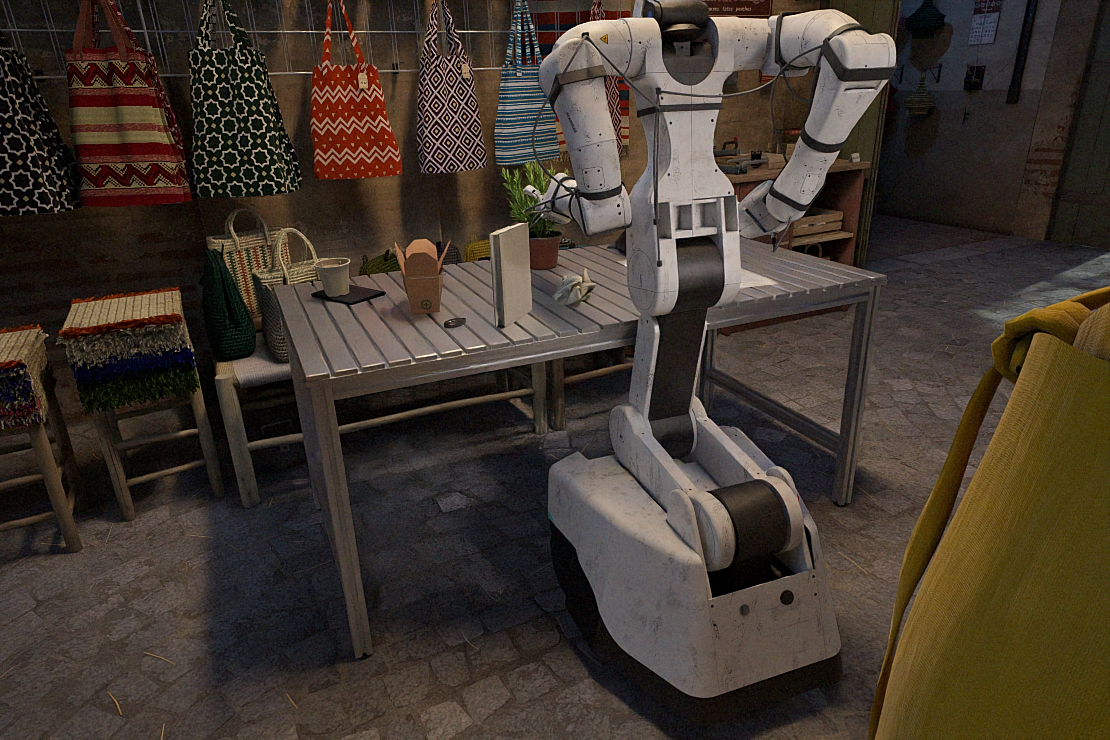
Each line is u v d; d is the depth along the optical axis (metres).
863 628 1.769
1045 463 0.233
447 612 1.870
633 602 1.532
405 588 1.964
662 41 1.431
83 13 2.322
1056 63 5.217
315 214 3.105
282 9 2.814
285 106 2.924
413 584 1.978
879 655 1.687
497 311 1.678
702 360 2.801
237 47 2.475
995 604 0.244
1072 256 5.043
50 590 2.014
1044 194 5.452
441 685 1.649
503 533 2.189
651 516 1.564
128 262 2.930
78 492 2.366
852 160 3.767
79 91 2.349
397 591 1.953
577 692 1.613
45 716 1.611
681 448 1.752
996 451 0.260
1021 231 5.645
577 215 1.469
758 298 1.835
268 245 2.731
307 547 2.157
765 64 1.490
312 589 1.977
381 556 2.100
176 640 1.811
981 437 2.660
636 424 1.706
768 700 1.489
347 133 2.785
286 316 1.821
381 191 3.190
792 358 3.443
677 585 1.445
